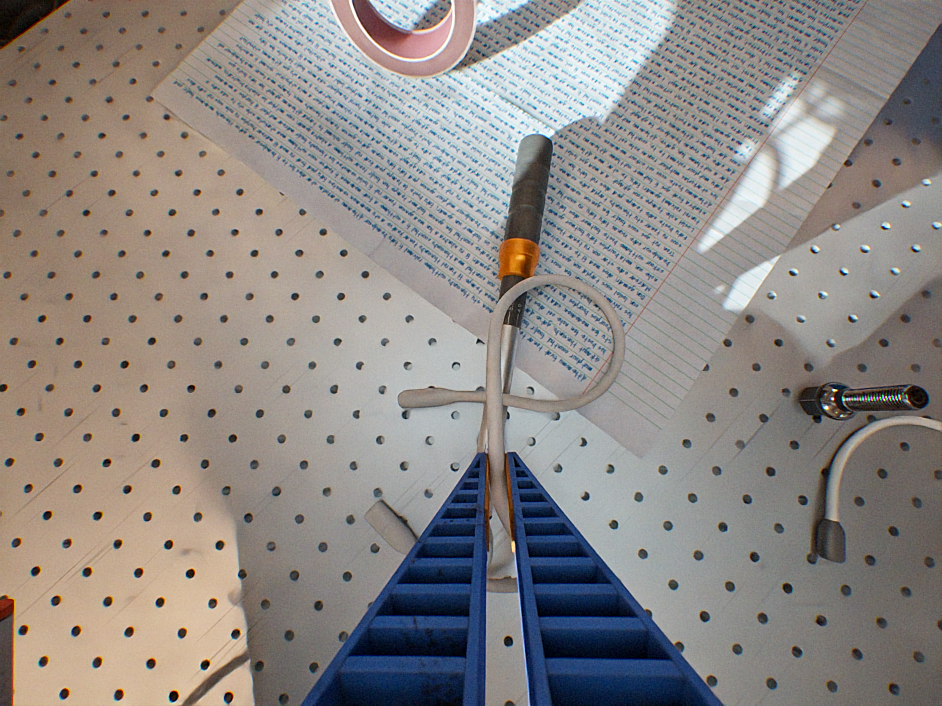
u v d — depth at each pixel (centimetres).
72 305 27.5
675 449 24.2
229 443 25.3
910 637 21.9
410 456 24.7
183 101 30.4
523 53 30.1
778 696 21.6
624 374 25.2
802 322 25.6
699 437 24.3
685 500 23.7
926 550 22.7
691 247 26.7
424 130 29.2
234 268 27.6
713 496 23.7
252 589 23.6
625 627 7.3
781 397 24.6
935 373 24.6
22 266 28.2
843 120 28.1
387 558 23.6
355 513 24.2
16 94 31.0
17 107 30.8
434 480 24.4
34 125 30.4
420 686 6.7
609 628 7.3
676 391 24.9
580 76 29.6
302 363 26.1
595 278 26.5
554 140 28.6
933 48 29.0
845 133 27.9
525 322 26.1
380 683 6.7
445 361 25.8
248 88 30.4
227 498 24.6
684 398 24.8
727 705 21.6
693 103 28.8
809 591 22.5
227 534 24.2
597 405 24.9
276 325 26.7
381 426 25.1
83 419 25.9
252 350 26.4
